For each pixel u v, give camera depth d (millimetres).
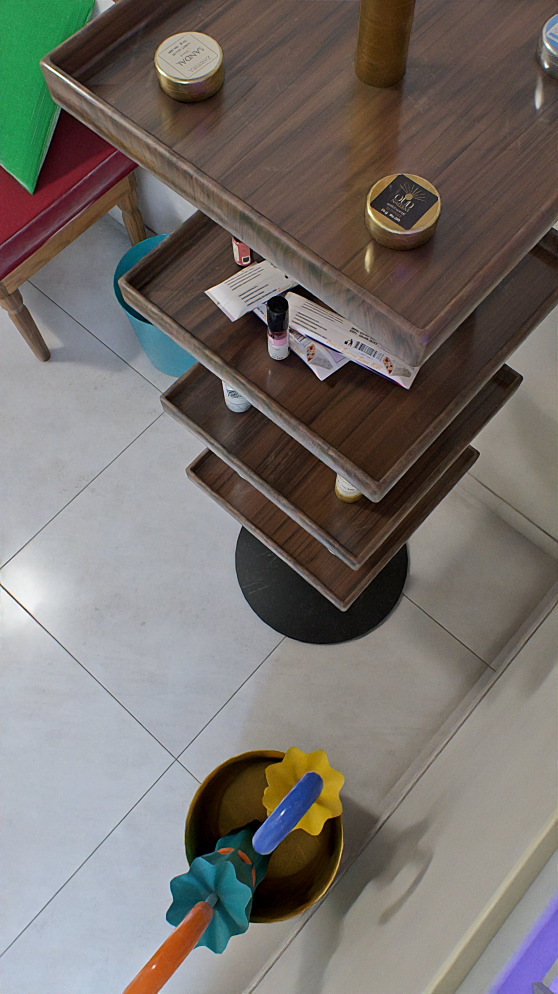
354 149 524
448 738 1562
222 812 1590
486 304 772
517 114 533
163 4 572
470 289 458
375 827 1531
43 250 1682
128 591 1760
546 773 783
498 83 543
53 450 1885
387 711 1659
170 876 1556
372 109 536
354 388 742
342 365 742
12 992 1491
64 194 1599
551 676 1129
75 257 2080
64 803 1607
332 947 1079
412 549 1783
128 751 1640
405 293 484
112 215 2113
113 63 555
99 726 1659
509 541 1786
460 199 508
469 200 508
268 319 688
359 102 539
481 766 1095
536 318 741
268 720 1657
